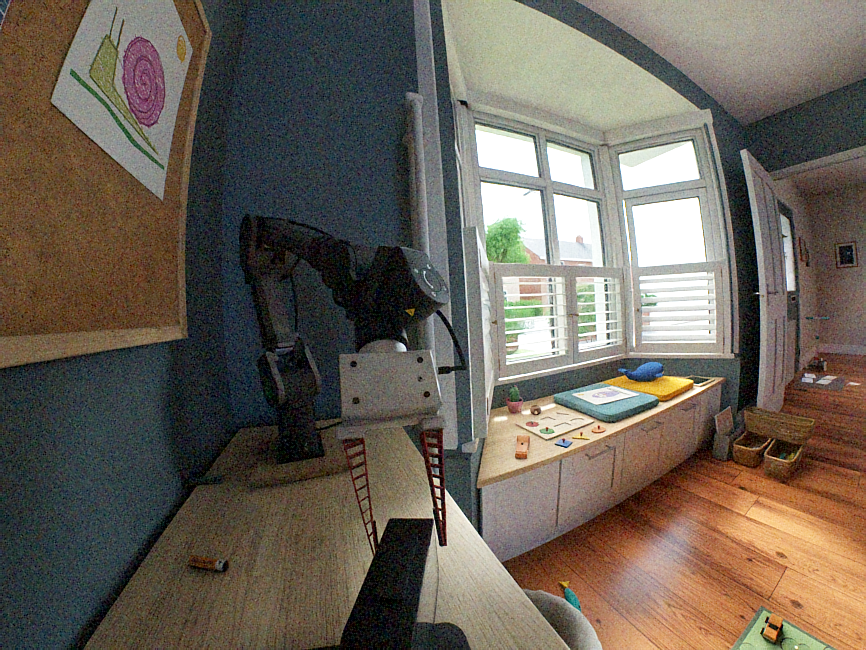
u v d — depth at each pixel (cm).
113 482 21.4
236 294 62.2
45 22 10.8
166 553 21.9
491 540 90.9
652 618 61.0
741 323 158.6
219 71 49.5
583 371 178.4
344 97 70.2
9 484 11.0
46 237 15.2
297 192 66.8
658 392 135.5
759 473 111.4
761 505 90.6
